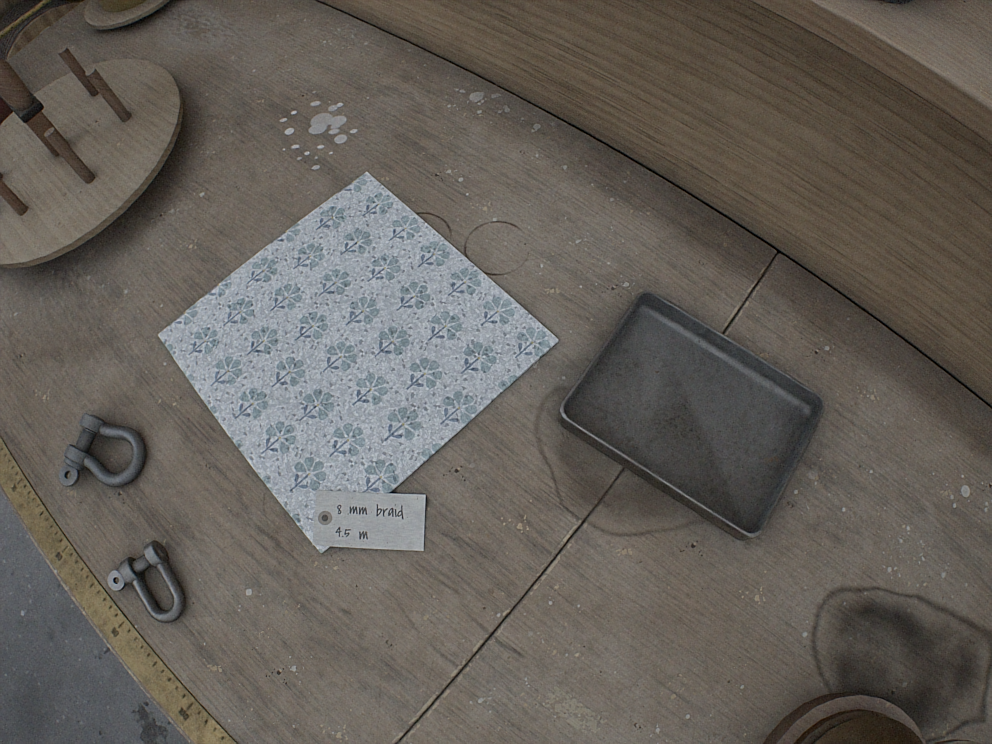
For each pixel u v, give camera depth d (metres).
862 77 0.383
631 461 0.481
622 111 0.591
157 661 0.444
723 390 0.530
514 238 0.600
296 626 0.460
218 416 0.527
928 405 0.523
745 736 0.418
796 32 0.393
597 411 0.525
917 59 0.240
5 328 0.576
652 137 0.593
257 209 0.624
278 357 0.549
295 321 0.563
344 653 0.452
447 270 0.581
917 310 0.512
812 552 0.475
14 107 0.478
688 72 0.495
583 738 0.424
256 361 0.548
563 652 0.451
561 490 0.502
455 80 0.694
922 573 0.461
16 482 0.505
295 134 0.666
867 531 0.479
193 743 0.419
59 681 1.203
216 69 0.724
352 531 0.485
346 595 0.470
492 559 0.481
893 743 0.349
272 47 0.735
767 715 0.424
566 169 0.634
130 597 0.466
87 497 0.501
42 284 0.597
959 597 0.450
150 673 0.440
